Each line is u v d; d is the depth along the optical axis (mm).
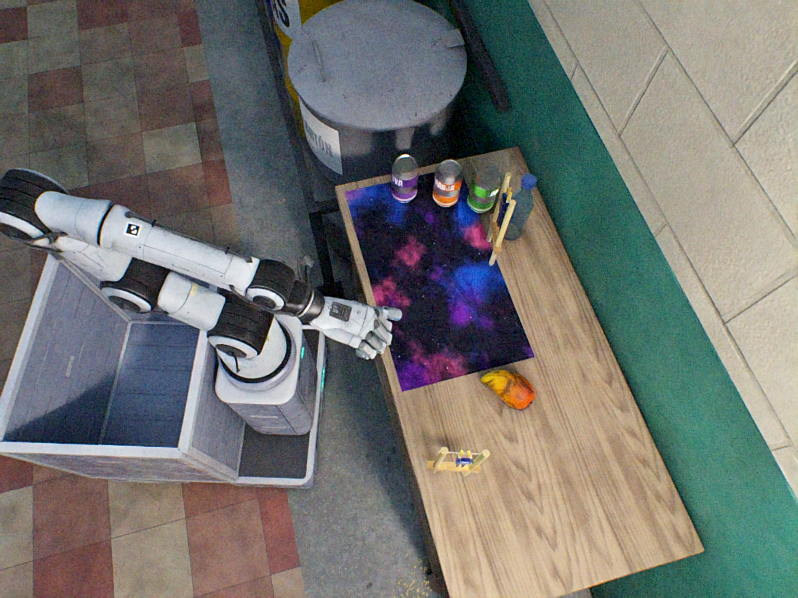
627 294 1161
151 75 2732
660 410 1145
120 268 1096
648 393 1174
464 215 1419
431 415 1209
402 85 1549
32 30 2852
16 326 2188
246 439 1831
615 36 998
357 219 1413
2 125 2598
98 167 2504
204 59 2778
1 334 2174
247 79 2726
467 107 1851
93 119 2617
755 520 943
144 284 1126
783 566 904
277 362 1383
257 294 988
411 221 1411
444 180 1327
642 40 930
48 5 2927
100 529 1888
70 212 928
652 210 1012
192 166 2510
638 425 1203
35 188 936
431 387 1235
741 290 847
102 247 949
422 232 1398
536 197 1444
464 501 1137
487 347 1273
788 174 720
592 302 1320
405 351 1268
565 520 1123
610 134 1084
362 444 2007
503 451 1178
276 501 1926
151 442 1807
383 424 2037
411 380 1240
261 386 1401
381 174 1714
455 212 1423
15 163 2510
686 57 843
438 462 1006
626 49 976
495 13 1465
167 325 1974
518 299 1324
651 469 1165
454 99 1646
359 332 1059
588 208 1233
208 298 1214
